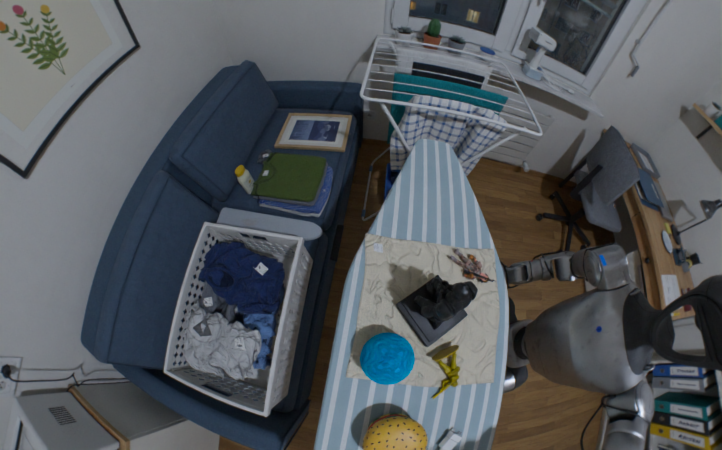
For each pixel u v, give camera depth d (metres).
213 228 0.788
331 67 1.259
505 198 1.608
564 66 0.841
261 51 1.174
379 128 1.668
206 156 0.885
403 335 0.415
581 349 0.255
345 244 1.454
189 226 0.822
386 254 0.490
